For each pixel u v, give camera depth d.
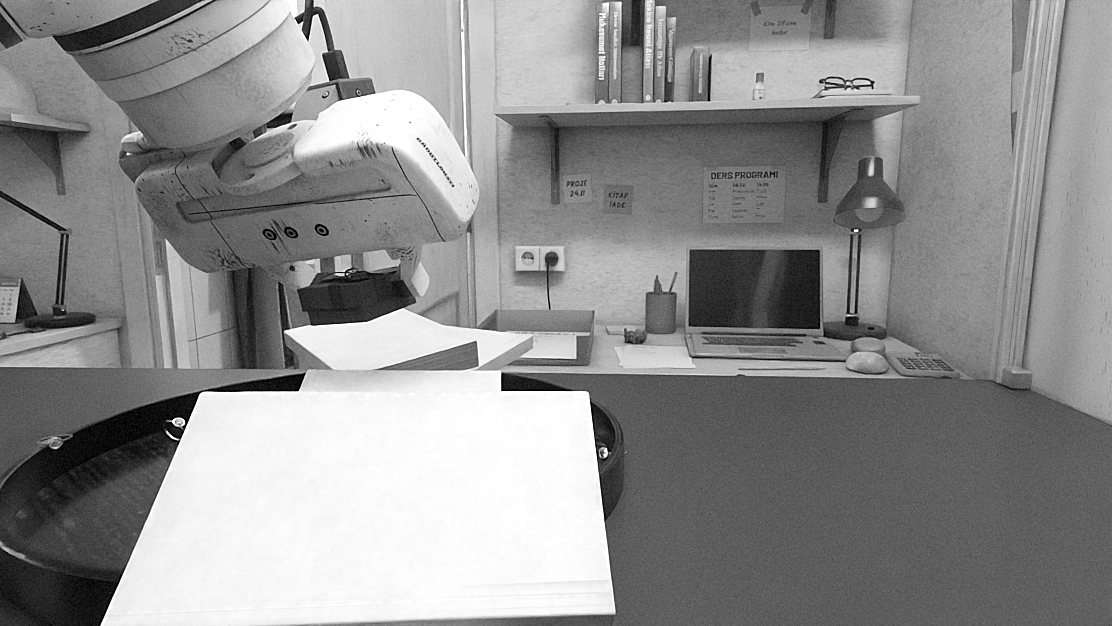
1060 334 0.659
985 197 1.350
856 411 0.615
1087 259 0.614
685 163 1.837
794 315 1.678
